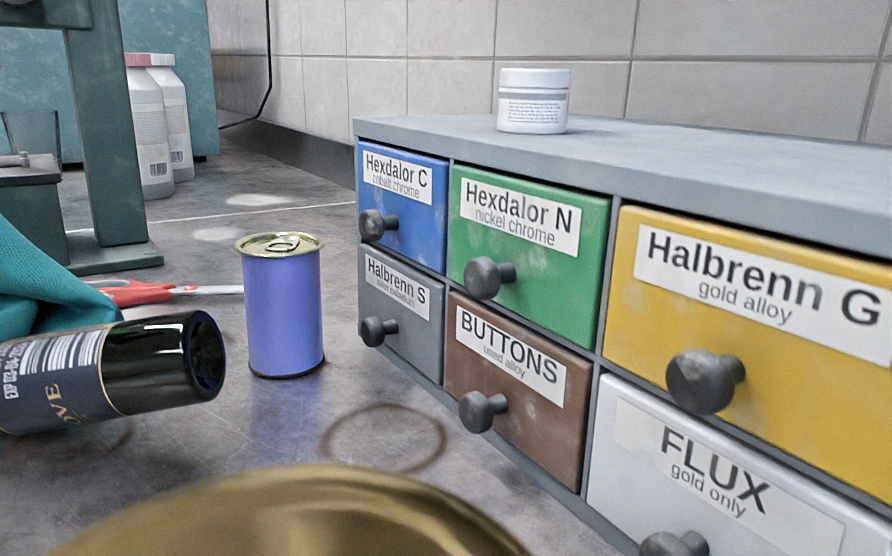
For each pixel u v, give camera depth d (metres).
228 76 1.610
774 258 0.198
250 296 0.412
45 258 0.436
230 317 0.525
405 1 0.850
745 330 0.210
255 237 0.435
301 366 0.427
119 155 0.648
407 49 0.865
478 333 0.344
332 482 0.106
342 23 1.019
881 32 0.394
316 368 0.437
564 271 0.278
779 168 0.247
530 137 0.341
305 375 0.430
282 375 0.424
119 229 0.668
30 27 0.586
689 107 0.514
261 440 0.357
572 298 0.277
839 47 0.415
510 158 0.301
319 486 0.105
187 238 0.753
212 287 0.569
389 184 0.404
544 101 0.349
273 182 1.117
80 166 1.221
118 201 0.660
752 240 0.203
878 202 0.186
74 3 0.588
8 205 0.568
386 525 0.097
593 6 0.581
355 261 0.682
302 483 0.105
